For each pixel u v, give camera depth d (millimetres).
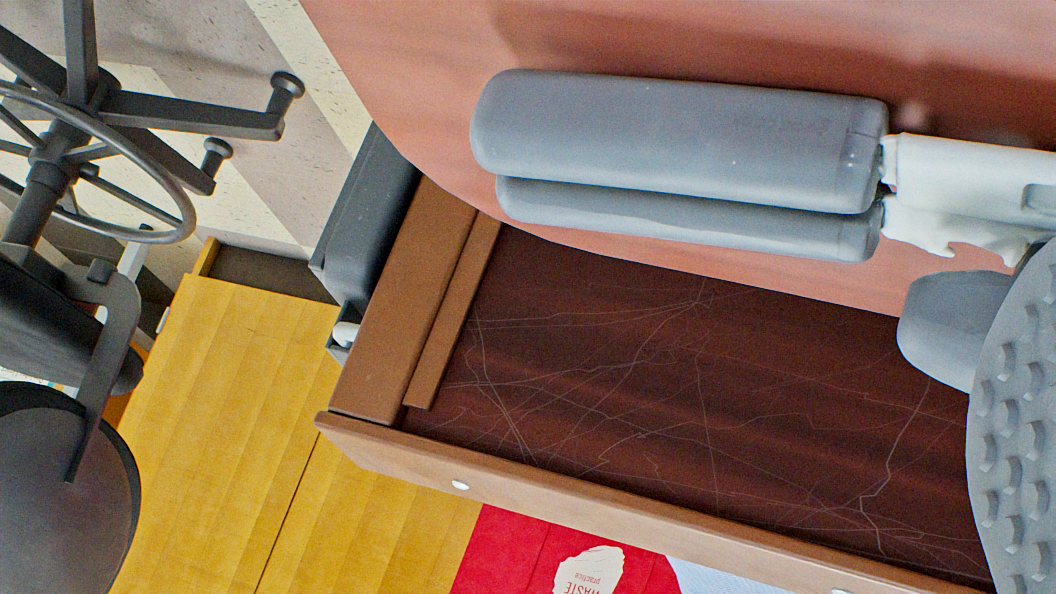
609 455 498
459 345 531
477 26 346
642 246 440
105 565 1886
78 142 1956
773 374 486
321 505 2479
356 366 535
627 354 506
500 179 363
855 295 416
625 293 513
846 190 304
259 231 2629
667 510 476
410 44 367
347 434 528
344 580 2424
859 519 462
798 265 411
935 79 295
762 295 495
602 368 508
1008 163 286
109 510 1855
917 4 272
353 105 1953
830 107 306
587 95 330
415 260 540
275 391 2579
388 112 412
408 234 544
